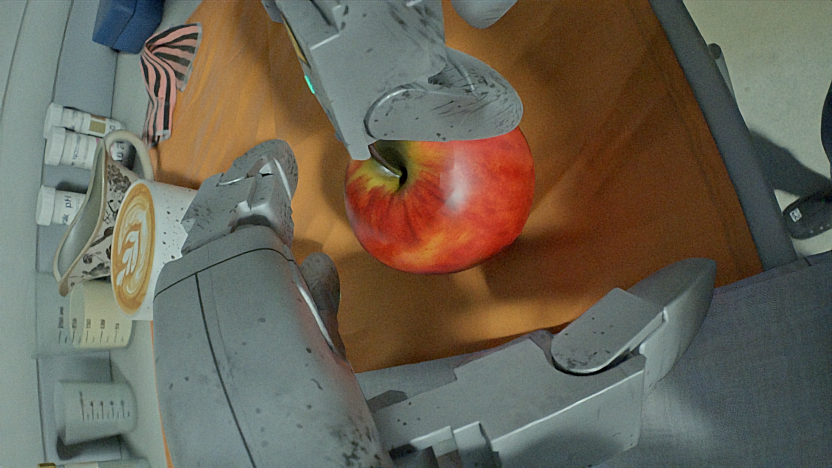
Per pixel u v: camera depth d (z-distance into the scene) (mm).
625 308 109
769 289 129
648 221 162
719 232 147
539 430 90
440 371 200
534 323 185
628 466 149
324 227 266
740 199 144
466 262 168
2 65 492
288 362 86
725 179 147
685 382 142
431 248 157
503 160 154
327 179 270
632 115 170
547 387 95
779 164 846
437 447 197
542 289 184
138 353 424
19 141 490
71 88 536
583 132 181
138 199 279
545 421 89
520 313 189
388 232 159
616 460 152
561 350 103
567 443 95
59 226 480
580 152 181
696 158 154
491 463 99
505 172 155
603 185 174
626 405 96
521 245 192
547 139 190
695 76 157
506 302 193
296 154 290
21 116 499
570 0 190
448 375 198
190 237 127
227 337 88
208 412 78
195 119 391
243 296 96
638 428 102
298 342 89
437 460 111
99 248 341
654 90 165
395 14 83
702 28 964
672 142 160
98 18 488
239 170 166
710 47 256
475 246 160
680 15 162
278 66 318
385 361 229
